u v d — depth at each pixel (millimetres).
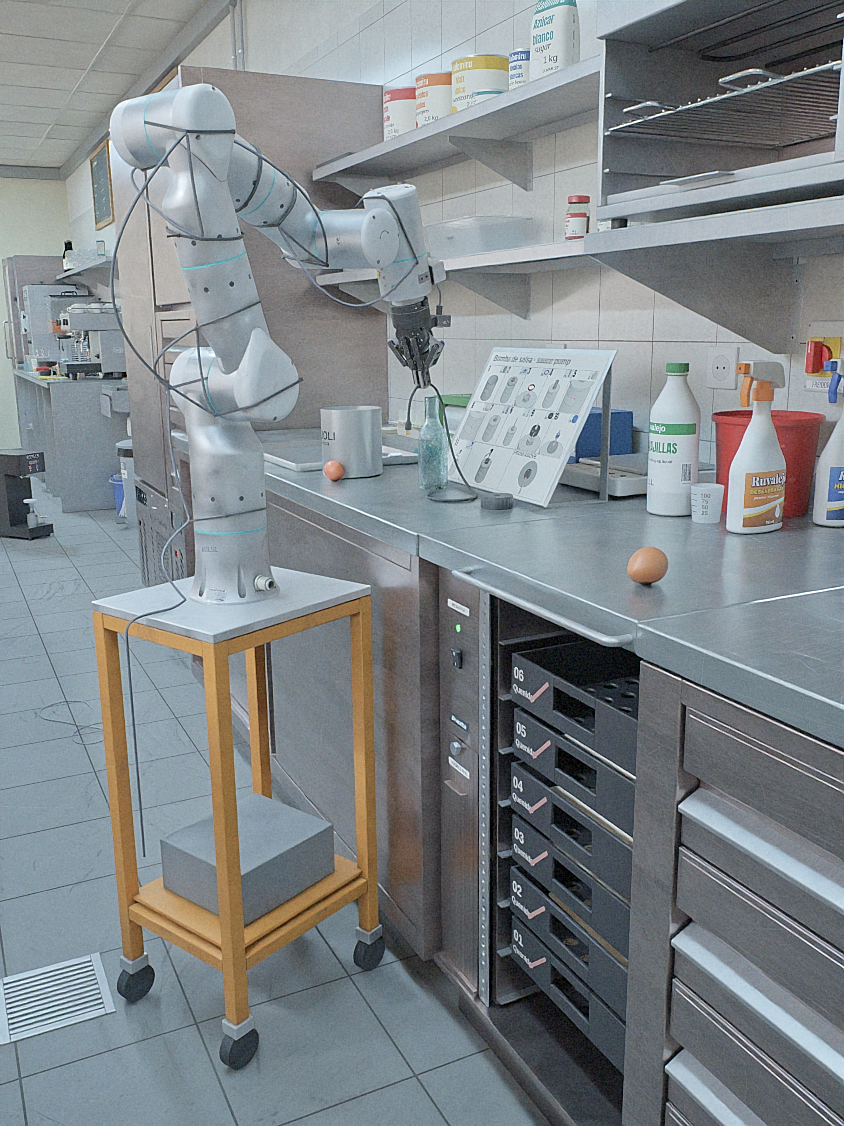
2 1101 1649
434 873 1778
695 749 1072
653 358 2197
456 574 1446
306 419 3356
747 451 1566
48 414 7299
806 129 1601
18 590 4891
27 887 2281
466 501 1914
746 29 1501
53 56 5686
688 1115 1160
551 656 1539
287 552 2263
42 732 3160
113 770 1779
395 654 1770
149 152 1483
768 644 1044
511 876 1591
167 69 5557
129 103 1485
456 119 2318
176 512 3693
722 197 1357
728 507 1597
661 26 1481
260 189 1627
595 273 2349
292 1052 1753
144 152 1488
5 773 2870
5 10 4863
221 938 1666
